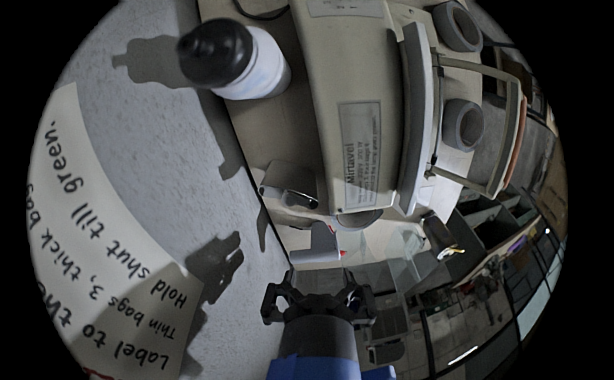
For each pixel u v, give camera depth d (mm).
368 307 144
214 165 209
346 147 163
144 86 76
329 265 533
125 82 52
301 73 185
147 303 74
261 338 241
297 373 65
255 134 255
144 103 83
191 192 160
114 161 64
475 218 866
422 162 130
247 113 230
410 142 137
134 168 85
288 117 234
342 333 100
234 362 145
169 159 127
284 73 131
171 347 74
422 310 3389
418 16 65
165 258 109
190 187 159
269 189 218
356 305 3382
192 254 147
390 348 2142
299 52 162
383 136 150
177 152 139
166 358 62
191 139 161
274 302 178
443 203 324
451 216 1023
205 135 188
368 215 325
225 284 193
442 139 218
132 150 81
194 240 155
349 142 159
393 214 360
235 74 69
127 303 56
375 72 106
